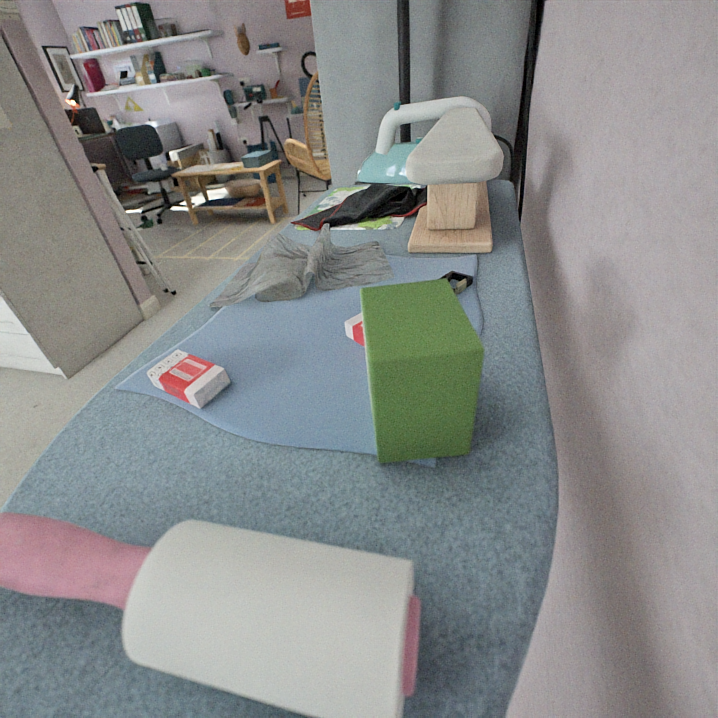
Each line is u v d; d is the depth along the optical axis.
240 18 4.139
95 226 1.933
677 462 0.179
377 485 0.219
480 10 0.800
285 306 0.398
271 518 0.210
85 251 1.895
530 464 0.220
